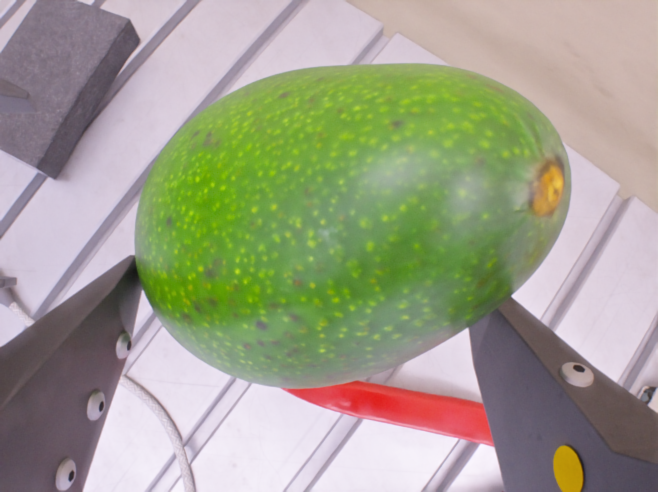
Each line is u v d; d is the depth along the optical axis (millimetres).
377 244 74
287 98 84
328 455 266
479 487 250
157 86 294
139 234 103
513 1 281
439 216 71
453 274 75
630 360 259
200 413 260
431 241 72
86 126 304
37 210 282
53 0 281
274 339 87
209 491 253
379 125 73
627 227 271
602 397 79
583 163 278
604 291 265
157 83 294
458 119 70
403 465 253
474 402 239
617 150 330
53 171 278
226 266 84
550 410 85
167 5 304
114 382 106
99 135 289
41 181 296
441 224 71
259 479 253
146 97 293
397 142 71
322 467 261
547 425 86
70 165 286
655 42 234
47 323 88
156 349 267
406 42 294
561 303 277
